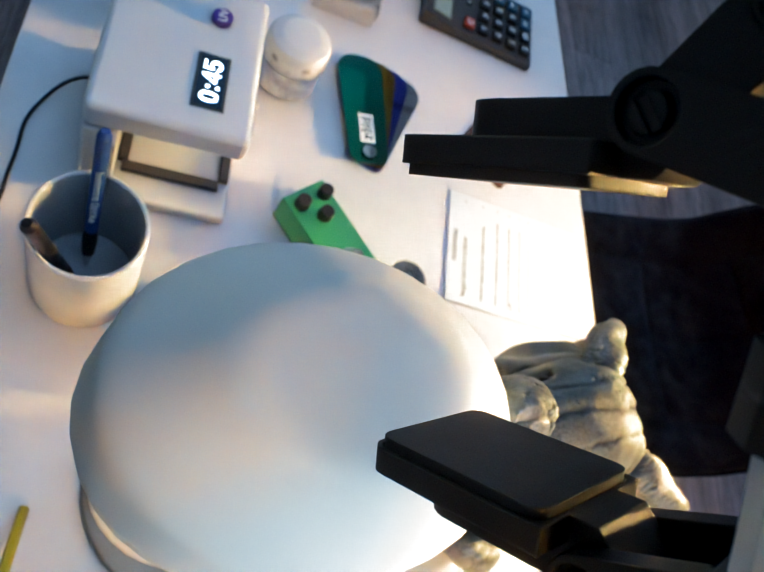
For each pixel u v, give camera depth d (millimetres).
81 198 473
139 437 196
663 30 2438
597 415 386
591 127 102
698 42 89
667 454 1053
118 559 441
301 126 651
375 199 655
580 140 94
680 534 110
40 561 432
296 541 199
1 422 453
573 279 721
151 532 210
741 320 1193
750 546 69
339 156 657
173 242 554
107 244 526
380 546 209
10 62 553
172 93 460
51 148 541
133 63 456
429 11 760
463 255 671
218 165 582
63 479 456
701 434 1107
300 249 239
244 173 606
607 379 408
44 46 571
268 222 598
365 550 207
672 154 87
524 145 101
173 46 475
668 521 112
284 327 199
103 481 214
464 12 796
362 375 203
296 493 191
